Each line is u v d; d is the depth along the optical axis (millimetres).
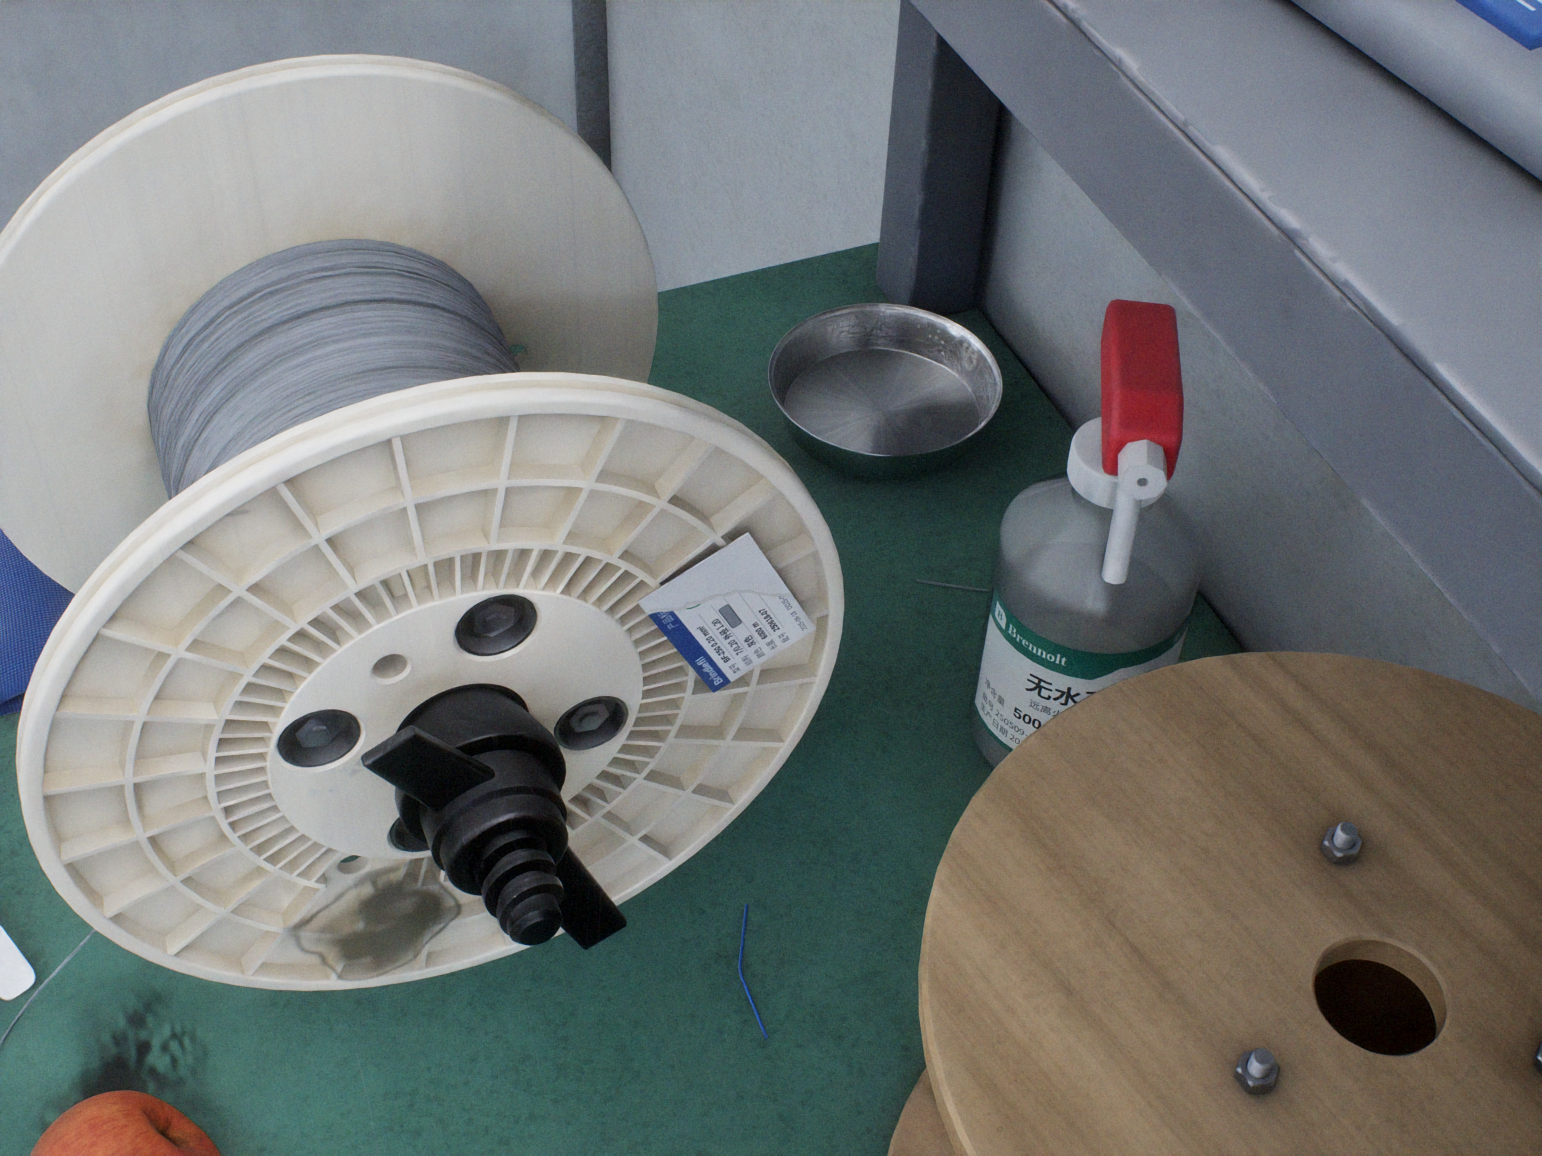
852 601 834
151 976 692
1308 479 747
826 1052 679
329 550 484
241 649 504
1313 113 294
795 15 1121
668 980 698
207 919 570
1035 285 924
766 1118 660
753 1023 687
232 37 1379
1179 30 310
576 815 612
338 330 583
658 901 722
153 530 464
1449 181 282
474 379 475
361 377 568
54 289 588
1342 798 547
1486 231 273
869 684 801
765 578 559
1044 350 933
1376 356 262
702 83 1314
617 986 696
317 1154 645
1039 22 326
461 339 600
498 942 642
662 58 1385
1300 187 279
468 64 1474
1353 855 526
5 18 1299
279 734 523
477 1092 664
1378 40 300
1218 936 513
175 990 688
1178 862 529
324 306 591
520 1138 652
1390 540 706
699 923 716
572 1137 653
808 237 1200
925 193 911
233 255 606
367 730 537
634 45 1442
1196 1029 492
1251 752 558
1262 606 805
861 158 1085
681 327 964
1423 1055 488
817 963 705
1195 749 558
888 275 973
